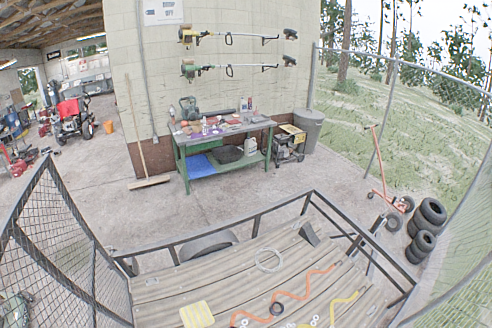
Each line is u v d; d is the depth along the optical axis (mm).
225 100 2664
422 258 988
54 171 583
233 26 2194
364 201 2003
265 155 2906
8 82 4656
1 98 4270
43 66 7674
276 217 1992
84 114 3971
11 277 1087
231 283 1049
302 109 3072
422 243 1011
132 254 978
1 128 3841
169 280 1074
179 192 2448
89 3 6272
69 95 9132
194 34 1871
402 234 1425
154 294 980
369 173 2489
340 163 2805
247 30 2281
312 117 2735
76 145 3899
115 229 1898
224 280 1070
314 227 1368
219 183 2579
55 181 571
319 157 3008
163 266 1537
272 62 2642
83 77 9052
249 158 2725
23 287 1052
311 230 1282
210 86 2487
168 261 1586
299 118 2881
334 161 2870
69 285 429
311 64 2917
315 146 3350
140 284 1035
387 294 953
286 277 1041
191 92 2431
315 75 3060
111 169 2970
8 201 2120
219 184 2561
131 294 977
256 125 2289
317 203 2105
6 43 3915
